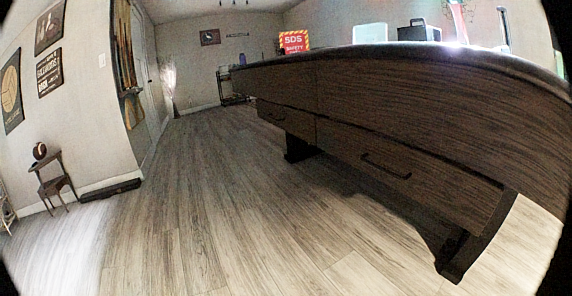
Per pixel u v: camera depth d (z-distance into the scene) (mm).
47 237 503
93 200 1092
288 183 1236
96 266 524
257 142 1973
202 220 962
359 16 2515
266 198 1114
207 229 896
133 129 1455
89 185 1133
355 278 557
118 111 1173
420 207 802
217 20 3792
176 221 951
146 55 2318
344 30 2931
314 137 686
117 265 584
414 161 339
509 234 311
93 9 731
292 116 794
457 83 217
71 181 1016
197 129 2754
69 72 801
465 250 344
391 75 352
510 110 122
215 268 668
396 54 312
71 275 373
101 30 865
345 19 2802
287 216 952
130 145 1301
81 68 868
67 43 691
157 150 2108
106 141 1173
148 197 1178
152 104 2507
